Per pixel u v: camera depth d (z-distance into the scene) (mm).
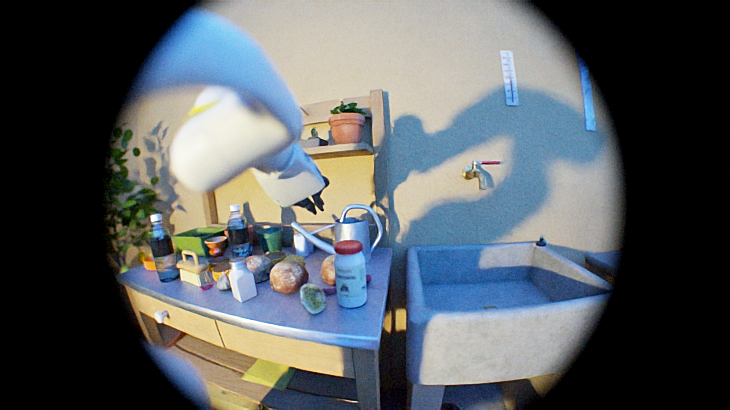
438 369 380
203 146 160
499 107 664
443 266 747
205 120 159
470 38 640
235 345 418
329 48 737
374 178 787
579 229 664
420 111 720
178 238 690
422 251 753
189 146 158
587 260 658
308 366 384
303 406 455
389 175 775
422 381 392
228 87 103
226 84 101
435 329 367
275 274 469
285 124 164
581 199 647
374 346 320
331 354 366
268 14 753
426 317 377
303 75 772
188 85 86
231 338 416
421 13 654
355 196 810
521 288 654
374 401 369
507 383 619
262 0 746
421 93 709
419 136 734
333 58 742
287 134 177
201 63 86
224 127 159
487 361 358
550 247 699
